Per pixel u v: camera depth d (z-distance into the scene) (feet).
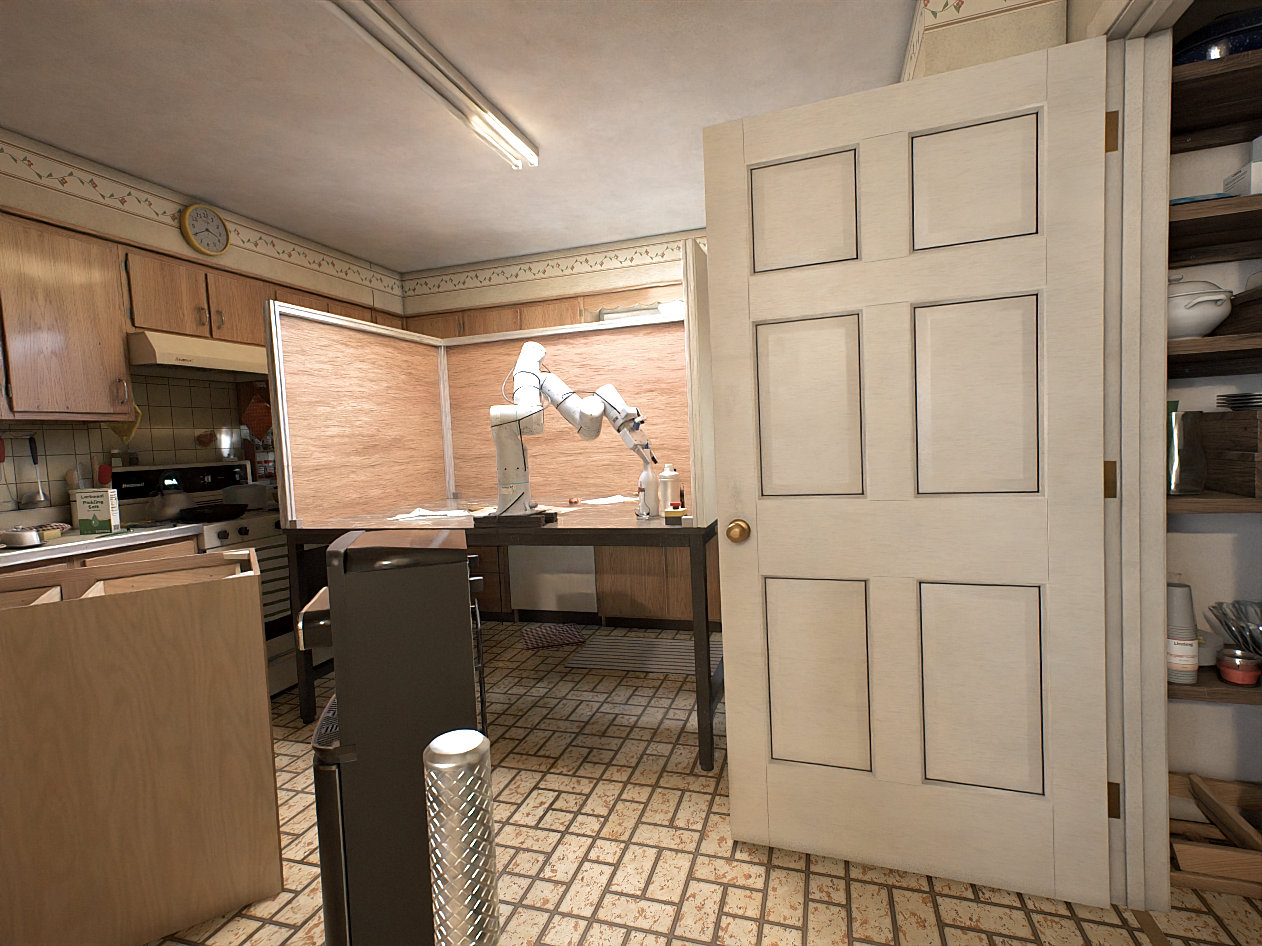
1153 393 4.818
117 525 8.441
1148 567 4.907
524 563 13.329
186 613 5.307
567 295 13.535
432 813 1.973
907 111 5.105
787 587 5.716
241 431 11.883
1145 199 4.751
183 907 5.360
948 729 5.341
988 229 4.989
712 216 5.685
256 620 5.571
